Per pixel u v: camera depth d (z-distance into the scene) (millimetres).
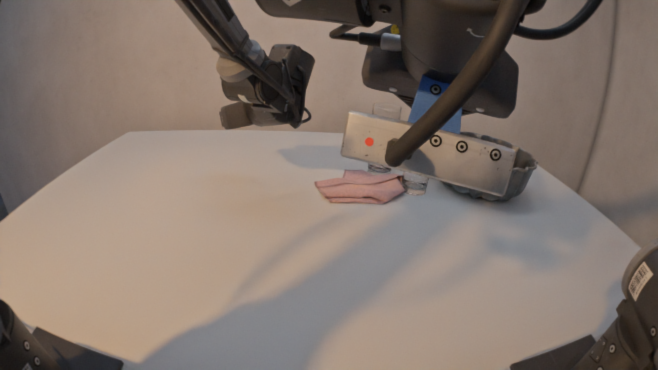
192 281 330
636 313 114
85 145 1011
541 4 76
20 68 782
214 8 216
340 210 518
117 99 940
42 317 208
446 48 104
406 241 445
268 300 321
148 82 927
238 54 263
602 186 1055
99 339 218
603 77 955
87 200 463
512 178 523
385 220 497
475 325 294
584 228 492
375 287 353
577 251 418
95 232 380
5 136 920
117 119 977
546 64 947
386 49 166
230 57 263
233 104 437
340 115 1034
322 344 272
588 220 524
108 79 898
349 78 976
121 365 168
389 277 370
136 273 323
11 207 1129
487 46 67
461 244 442
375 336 284
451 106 79
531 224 504
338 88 990
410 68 152
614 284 326
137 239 386
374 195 541
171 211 468
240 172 633
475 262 401
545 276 365
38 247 310
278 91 310
